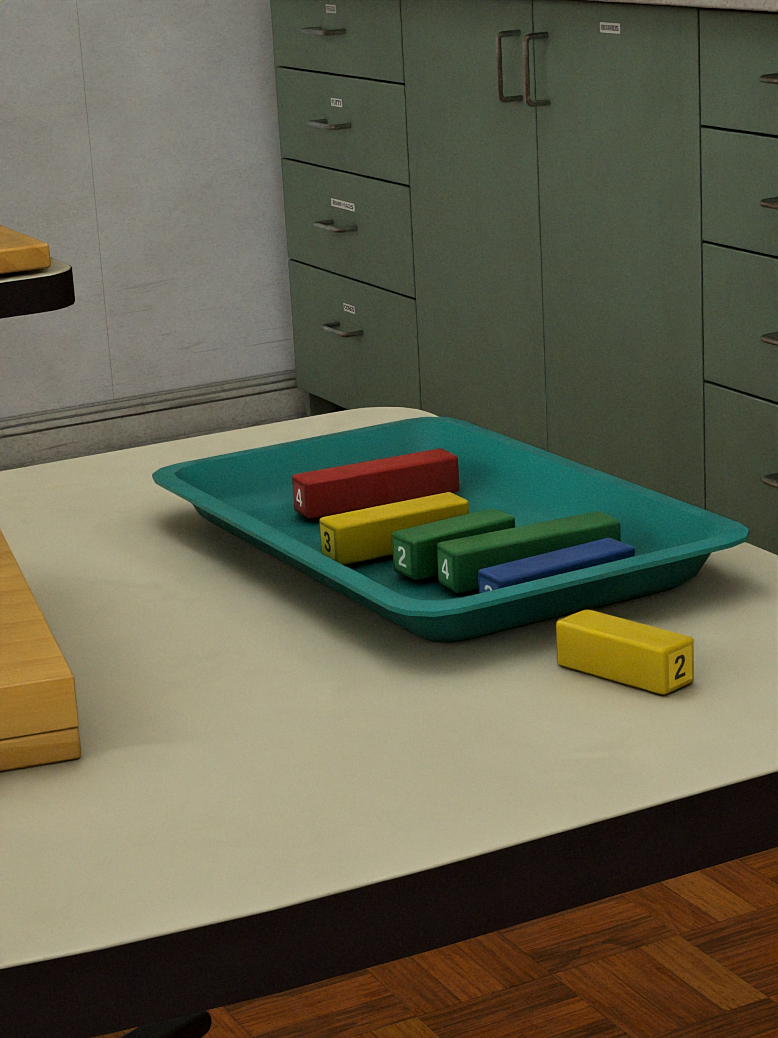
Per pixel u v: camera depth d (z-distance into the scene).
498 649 0.970
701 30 2.839
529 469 1.170
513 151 3.324
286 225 4.126
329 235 3.964
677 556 0.995
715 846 0.825
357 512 1.090
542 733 0.875
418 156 3.602
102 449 4.182
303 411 4.363
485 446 1.209
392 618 0.990
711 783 0.821
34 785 0.853
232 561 1.112
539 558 1.005
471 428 1.230
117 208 4.092
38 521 1.199
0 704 0.859
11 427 4.093
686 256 2.963
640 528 1.081
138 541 1.154
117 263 4.117
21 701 0.861
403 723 0.893
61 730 0.870
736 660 0.941
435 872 0.768
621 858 0.805
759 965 2.184
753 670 0.929
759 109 2.760
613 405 3.199
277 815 0.814
